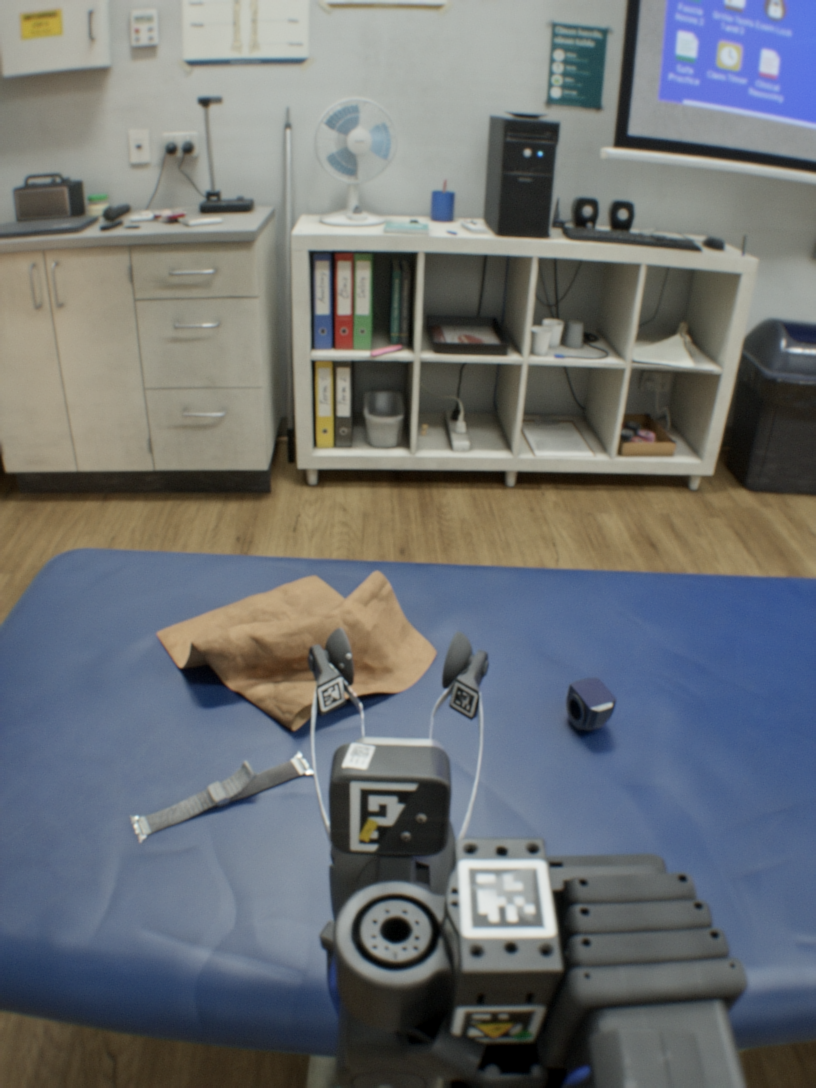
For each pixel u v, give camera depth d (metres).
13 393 2.319
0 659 0.848
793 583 1.035
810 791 0.709
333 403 2.675
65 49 2.121
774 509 2.652
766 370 2.495
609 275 2.608
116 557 1.042
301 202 2.529
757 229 2.606
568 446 2.715
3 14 2.037
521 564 2.296
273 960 0.560
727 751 0.760
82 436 2.412
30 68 2.141
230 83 2.303
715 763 0.746
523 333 2.436
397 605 0.879
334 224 2.335
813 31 1.913
